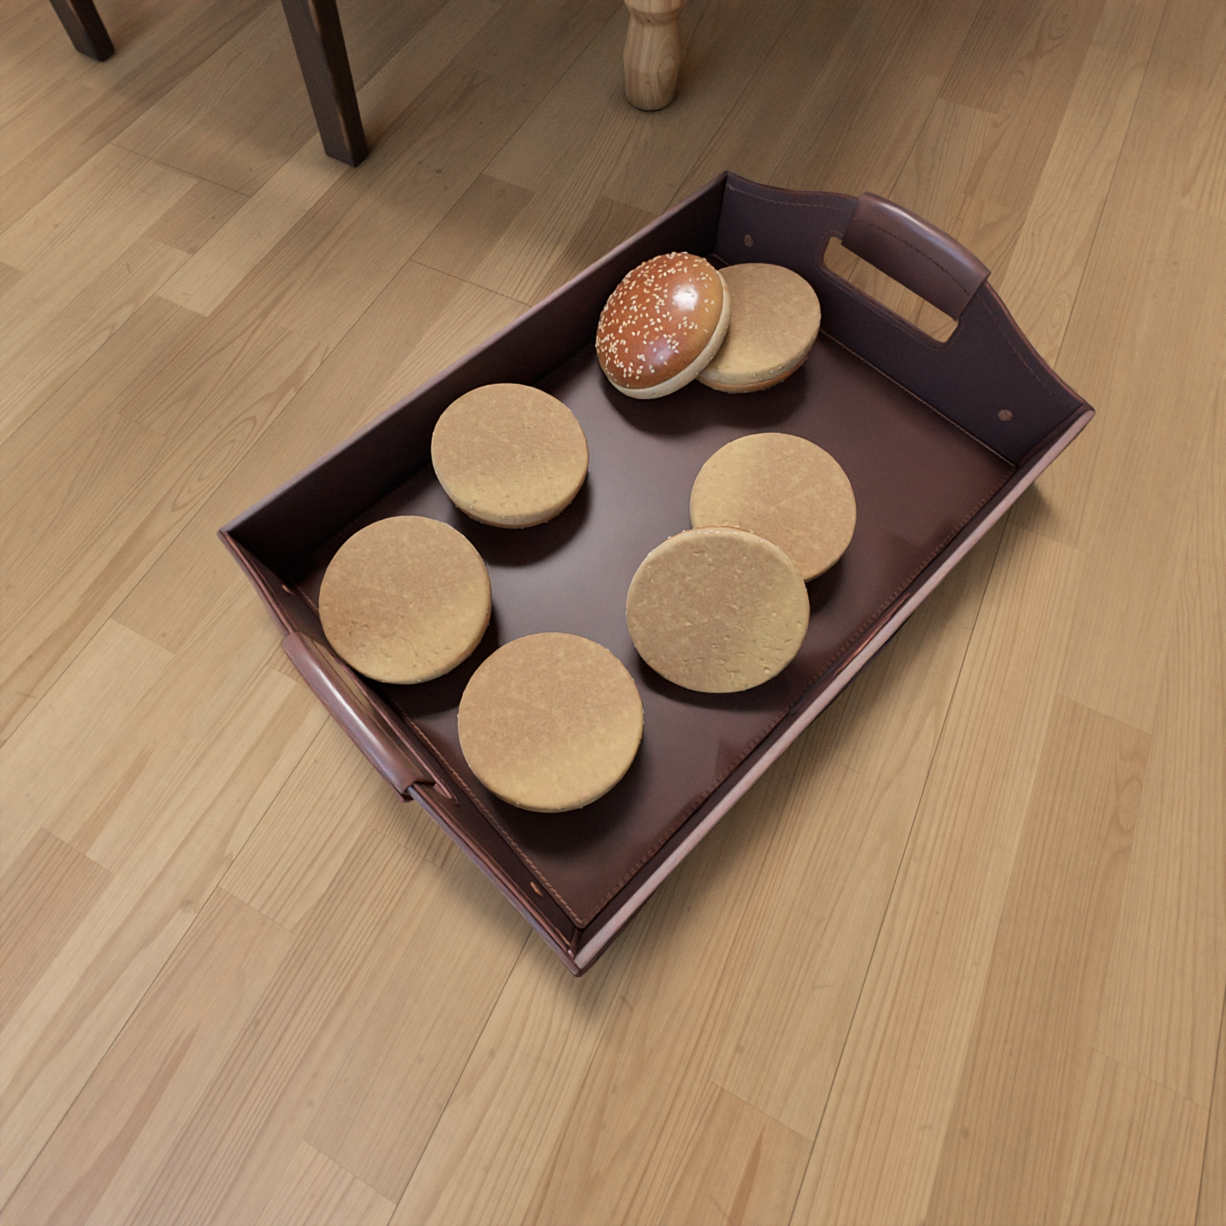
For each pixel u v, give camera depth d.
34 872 0.396
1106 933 0.375
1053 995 0.364
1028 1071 0.351
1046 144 0.632
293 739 0.424
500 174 0.627
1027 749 0.415
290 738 0.424
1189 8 0.713
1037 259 0.575
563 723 0.366
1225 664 0.435
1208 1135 0.340
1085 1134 0.340
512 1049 0.358
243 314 0.564
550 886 0.377
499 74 0.686
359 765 0.417
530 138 0.646
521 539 0.463
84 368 0.543
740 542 0.354
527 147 0.641
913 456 0.485
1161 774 0.408
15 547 0.480
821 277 0.501
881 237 0.439
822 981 0.368
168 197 0.621
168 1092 0.353
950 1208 0.330
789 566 0.356
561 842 0.386
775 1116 0.345
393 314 0.561
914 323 0.550
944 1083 0.350
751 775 0.333
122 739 0.426
